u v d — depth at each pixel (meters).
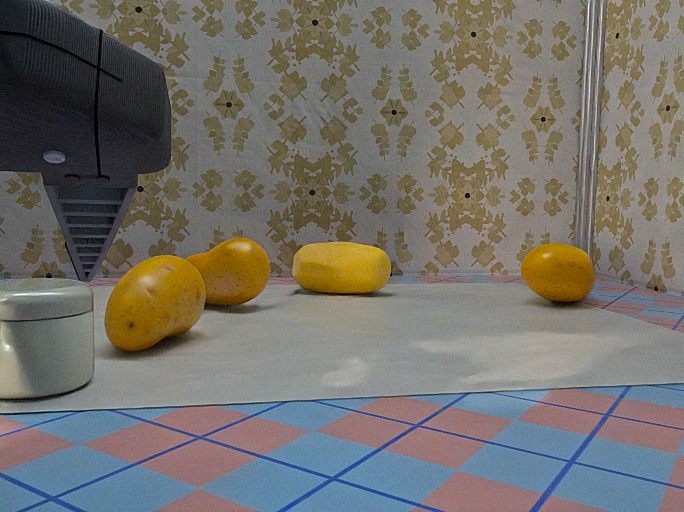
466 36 0.877
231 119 0.825
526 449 0.289
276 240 0.851
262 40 0.823
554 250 0.654
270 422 0.316
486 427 0.315
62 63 0.161
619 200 0.865
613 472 0.267
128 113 0.174
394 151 0.872
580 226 0.920
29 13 0.159
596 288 0.808
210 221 0.831
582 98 0.915
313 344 0.476
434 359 0.440
